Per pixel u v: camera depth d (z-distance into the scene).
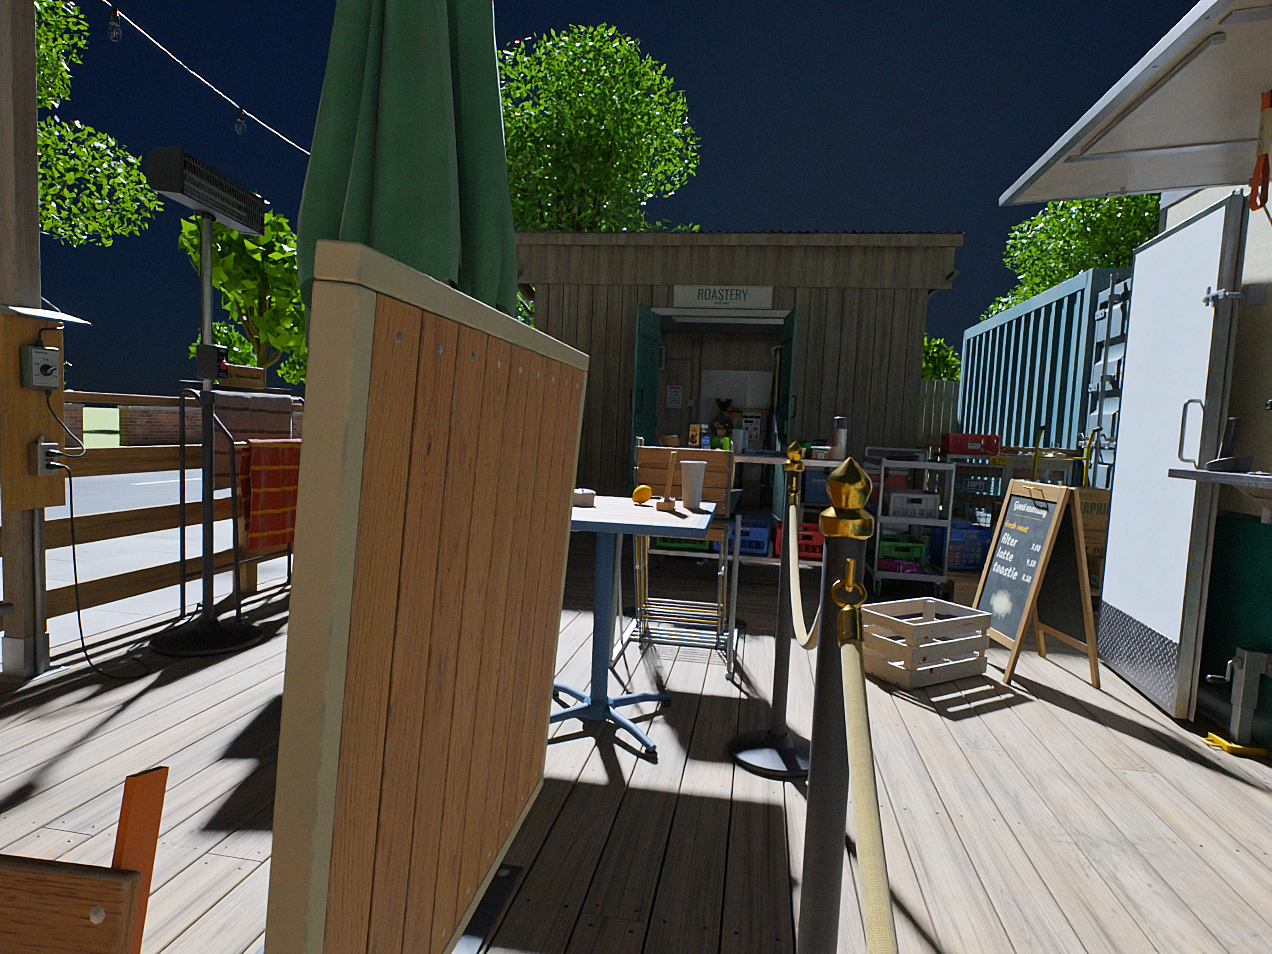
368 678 0.528
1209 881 1.742
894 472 6.177
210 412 3.075
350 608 0.487
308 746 0.473
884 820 1.952
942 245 6.108
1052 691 3.028
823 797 0.865
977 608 3.468
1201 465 2.644
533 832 1.819
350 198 1.218
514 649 0.916
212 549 3.130
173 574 3.537
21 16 2.508
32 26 2.546
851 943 1.474
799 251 6.552
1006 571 3.305
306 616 0.467
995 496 6.464
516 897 1.570
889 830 1.903
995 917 1.575
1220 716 2.724
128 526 3.267
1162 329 3.016
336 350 0.451
